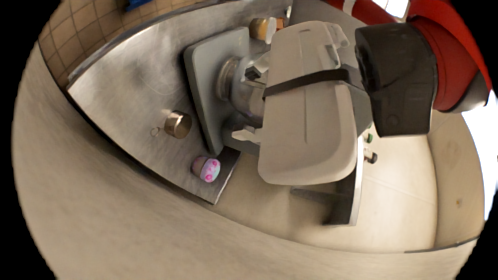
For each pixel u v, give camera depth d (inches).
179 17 7.12
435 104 2.05
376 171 27.32
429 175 26.51
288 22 35.91
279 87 4.78
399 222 20.30
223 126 20.04
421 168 27.93
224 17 11.53
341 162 2.89
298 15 35.39
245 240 6.99
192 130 16.20
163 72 8.90
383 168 27.77
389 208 22.46
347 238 20.02
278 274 2.73
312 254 8.50
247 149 21.75
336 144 3.10
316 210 23.10
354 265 5.22
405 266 3.11
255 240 8.41
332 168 3.01
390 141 32.38
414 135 2.95
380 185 25.49
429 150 32.24
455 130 18.56
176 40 8.32
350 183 20.98
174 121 11.24
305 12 33.50
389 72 2.43
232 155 26.80
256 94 12.03
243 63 12.32
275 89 4.91
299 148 3.90
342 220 18.15
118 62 5.07
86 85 3.69
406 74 2.12
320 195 22.11
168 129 11.34
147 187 7.79
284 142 4.24
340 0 9.89
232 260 2.90
